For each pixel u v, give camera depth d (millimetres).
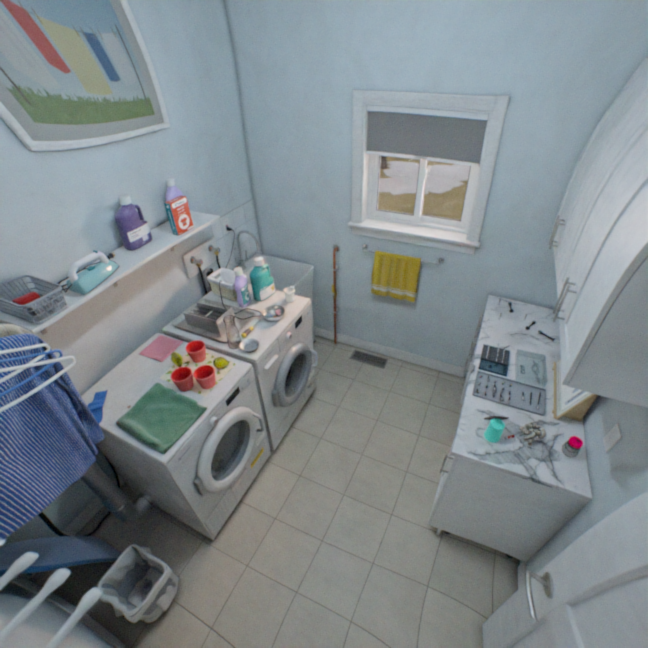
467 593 1918
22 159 1529
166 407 1778
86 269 1684
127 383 1937
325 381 3211
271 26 2187
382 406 2980
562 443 1635
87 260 1643
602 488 1384
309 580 2001
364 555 2105
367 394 3083
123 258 1918
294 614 1866
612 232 1096
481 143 2100
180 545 2156
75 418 1395
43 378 1256
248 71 2405
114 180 1873
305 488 2454
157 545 2153
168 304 2501
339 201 2730
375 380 3206
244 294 2413
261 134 2666
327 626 1823
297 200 2881
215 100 2349
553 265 2319
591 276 1179
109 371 2183
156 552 2121
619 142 1398
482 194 2251
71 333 1882
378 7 1923
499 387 1921
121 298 2136
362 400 3034
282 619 1851
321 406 2995
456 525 2012
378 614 1857
